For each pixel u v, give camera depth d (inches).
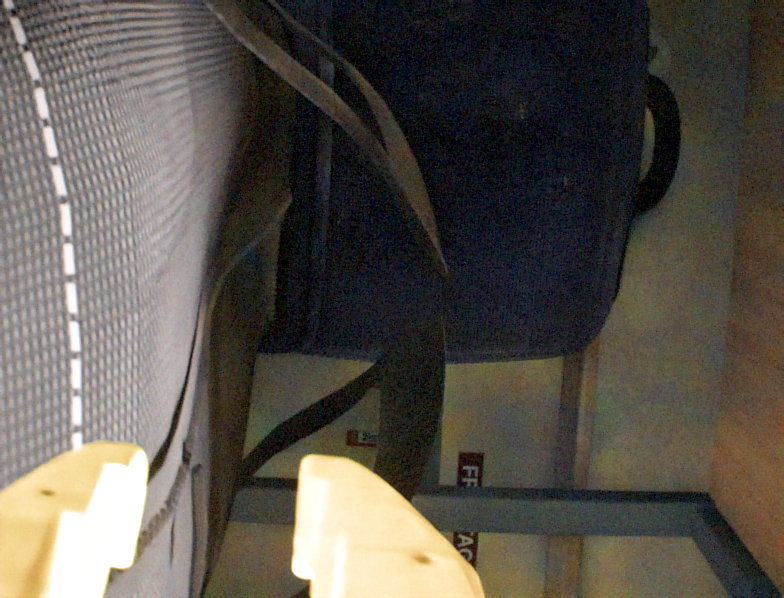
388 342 29.73
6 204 5.78
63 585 4.07
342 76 27.54
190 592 8.52
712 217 63.84
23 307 5.91
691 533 37.01
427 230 10.95
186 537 10.06
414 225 11.26
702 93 62.62
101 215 6.52
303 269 26.48
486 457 65.33
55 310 6.14
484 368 64.42
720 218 63.85
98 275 6.51
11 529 3.83
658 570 67.50
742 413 34.82
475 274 29.27
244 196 15.12
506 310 29.74
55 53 6.33
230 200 13.86
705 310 64.76
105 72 6.79
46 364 6.10
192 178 8.98
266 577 66.51
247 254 15.93
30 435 6.05
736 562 32.65
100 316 6.55
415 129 28.16
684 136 63.04
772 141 32.96
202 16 10.77
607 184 29.13
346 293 29.01
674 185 63.51
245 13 14.99
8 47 5.98
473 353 30.39
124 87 7.09
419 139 28.22
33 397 6.04
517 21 27.80
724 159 63.27
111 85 6.85
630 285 64.48
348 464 4.61
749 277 34.77
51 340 6.12
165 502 7.64
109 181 6.61
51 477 4.20
